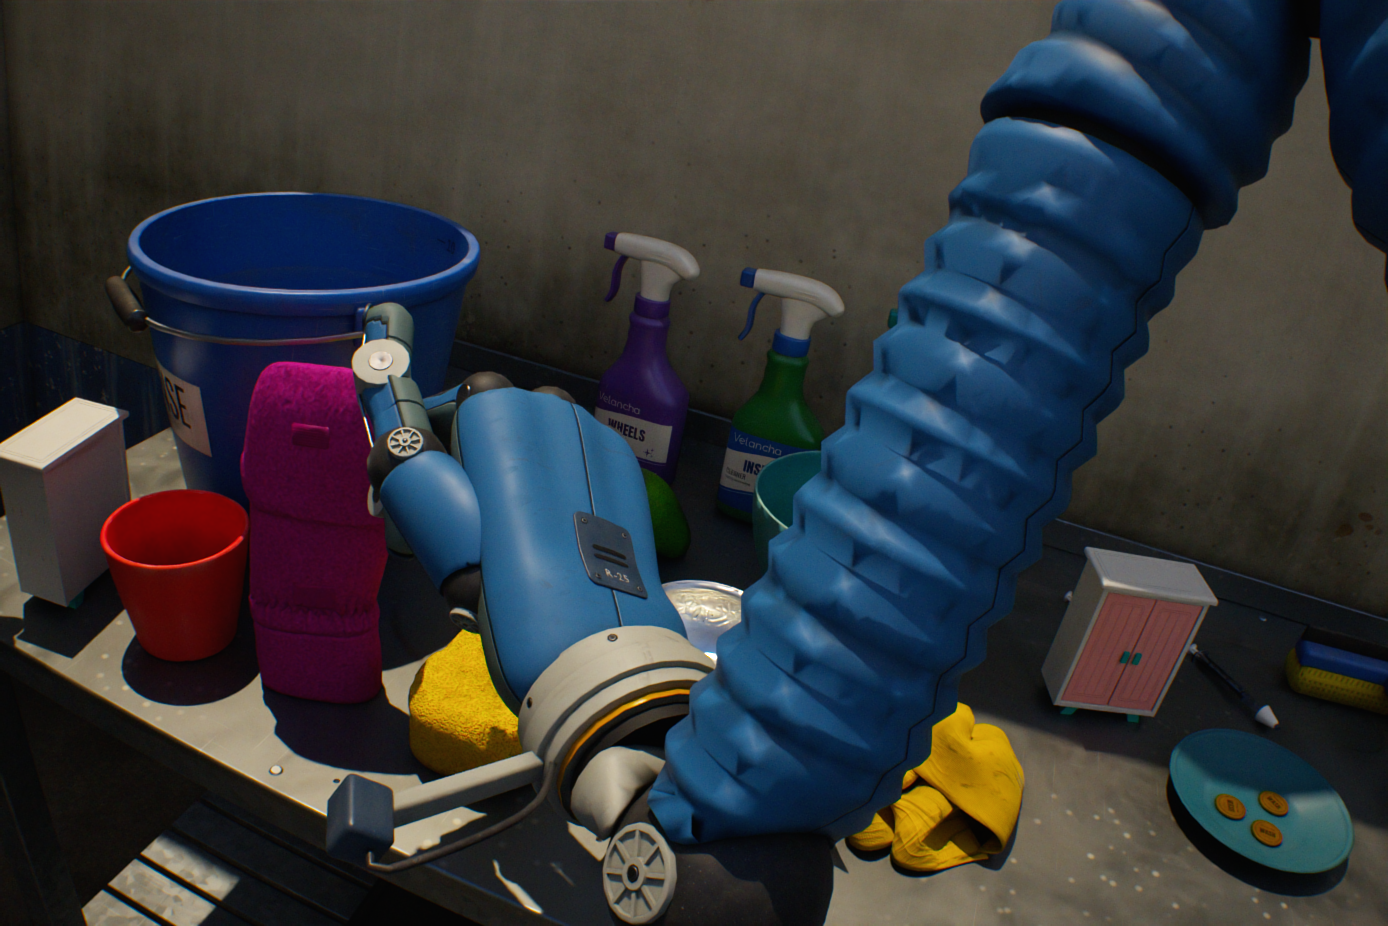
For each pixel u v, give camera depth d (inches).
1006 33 35.40
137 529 27.14
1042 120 11.59
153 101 48.64
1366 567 38.42
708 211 41.85
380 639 29.59
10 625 26.29
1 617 26.48
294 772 24.21
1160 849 26.69
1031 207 11.47
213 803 46.00
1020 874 25.29
